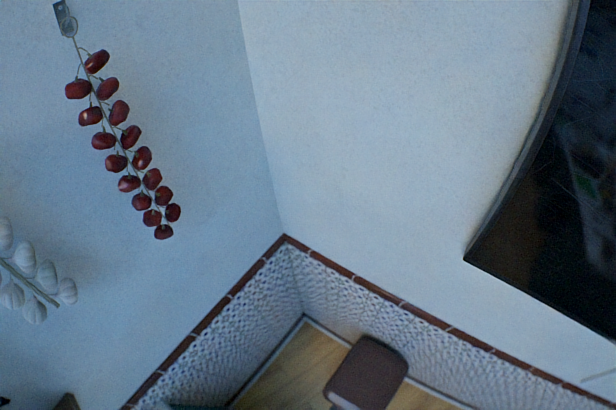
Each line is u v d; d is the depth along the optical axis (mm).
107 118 298
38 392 275
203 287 752
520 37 197
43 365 299
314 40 400
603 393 341
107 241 418
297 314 1669
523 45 201
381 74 377
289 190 803
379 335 1175
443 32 265
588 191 193
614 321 216
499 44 224
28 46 147
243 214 780
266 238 952
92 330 427
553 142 203
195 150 532
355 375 1051
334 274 998
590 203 197
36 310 251
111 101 320
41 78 193
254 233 873
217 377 1072
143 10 276
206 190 613
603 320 238
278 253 1067
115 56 285
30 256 230
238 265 870
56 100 232
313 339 1734
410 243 614
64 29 183
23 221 242
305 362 1622
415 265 657
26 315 232
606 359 308
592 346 341
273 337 1480
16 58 139
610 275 204
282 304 1358
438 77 320
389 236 649
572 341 393
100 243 404
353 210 673
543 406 644
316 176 674
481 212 421
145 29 301
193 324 775
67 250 338
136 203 400
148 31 308
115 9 235
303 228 914
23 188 229
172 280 625
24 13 111
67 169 297
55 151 265
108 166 325
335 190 664
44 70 191
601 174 168
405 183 505
